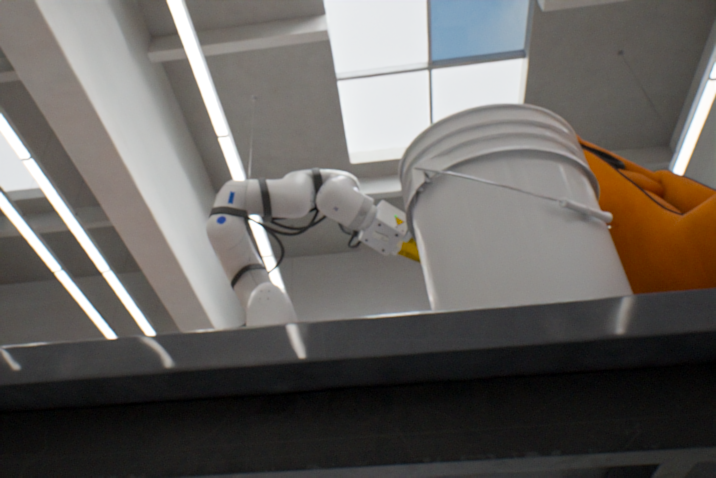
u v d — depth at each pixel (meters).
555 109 5.612
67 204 4.722
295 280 7.049
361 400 0.685
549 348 0.634
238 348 0.674
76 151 3.858
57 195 4.604
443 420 0.657
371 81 5.556
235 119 5.681
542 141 0.930
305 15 4.883
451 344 0.640
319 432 0.669
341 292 6.850
